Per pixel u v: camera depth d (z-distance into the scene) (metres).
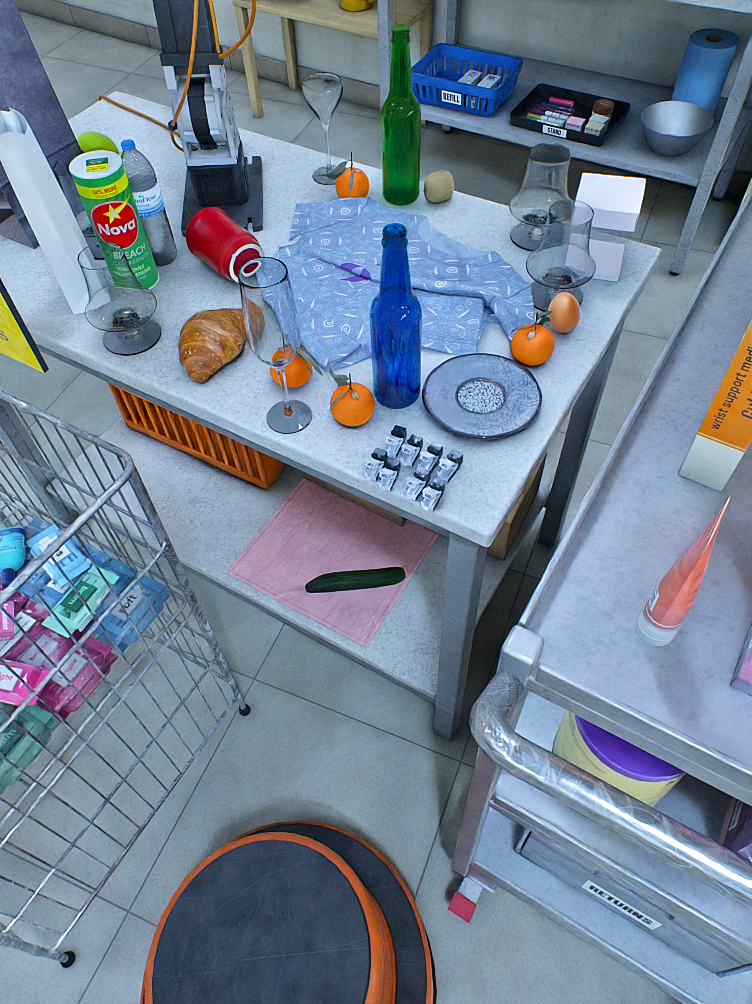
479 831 0.955
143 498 0.912
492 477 0.865
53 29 3.486
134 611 1.059
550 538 1.682
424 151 2.766
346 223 1.180
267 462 1.557
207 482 1.633
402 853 1.327
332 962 0.870
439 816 1.361
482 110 2.281
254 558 1.508
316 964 0.870
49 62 3.286
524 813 0.808
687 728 0.542
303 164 1.293
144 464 1.670
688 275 2.278
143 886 1.310
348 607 1.433
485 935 1.249
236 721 1.480
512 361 0.958
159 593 1.115
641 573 0.620
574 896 1.084
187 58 1.039
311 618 1.421
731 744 0.534
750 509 0.656
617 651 0.579
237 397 0.958
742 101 1.866
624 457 0.696
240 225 1.075
